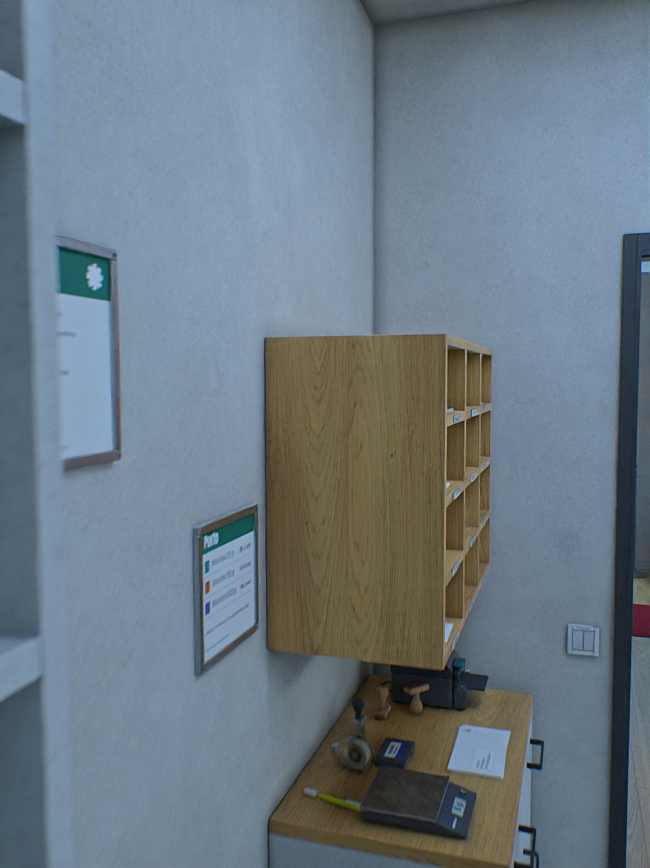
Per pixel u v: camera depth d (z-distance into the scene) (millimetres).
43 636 364
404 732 1875
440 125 2122
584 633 2083
